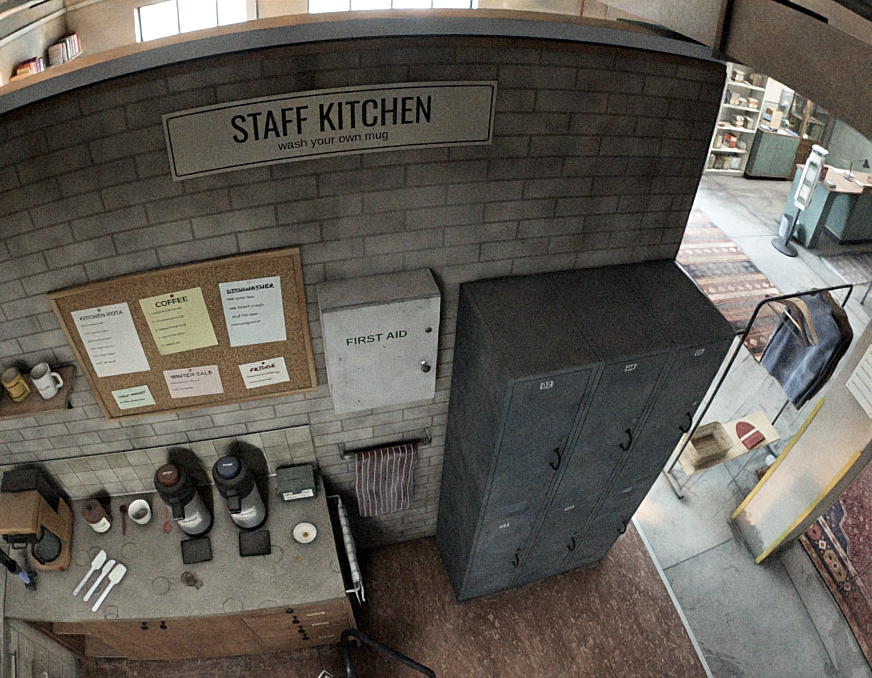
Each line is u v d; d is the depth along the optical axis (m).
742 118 6.665
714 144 6.812
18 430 1.723
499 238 1.777
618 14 5.471
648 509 3.224
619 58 1.418
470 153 1.538
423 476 2.611
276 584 1.919
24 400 1.478
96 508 1.918
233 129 1.287
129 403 1.787
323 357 1.923
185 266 1.501
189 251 1.494
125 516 2.051
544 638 2.615
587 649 2.556
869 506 3.095
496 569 2.544
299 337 1.813
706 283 5.066
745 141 7.033
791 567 2.822
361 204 1.561
